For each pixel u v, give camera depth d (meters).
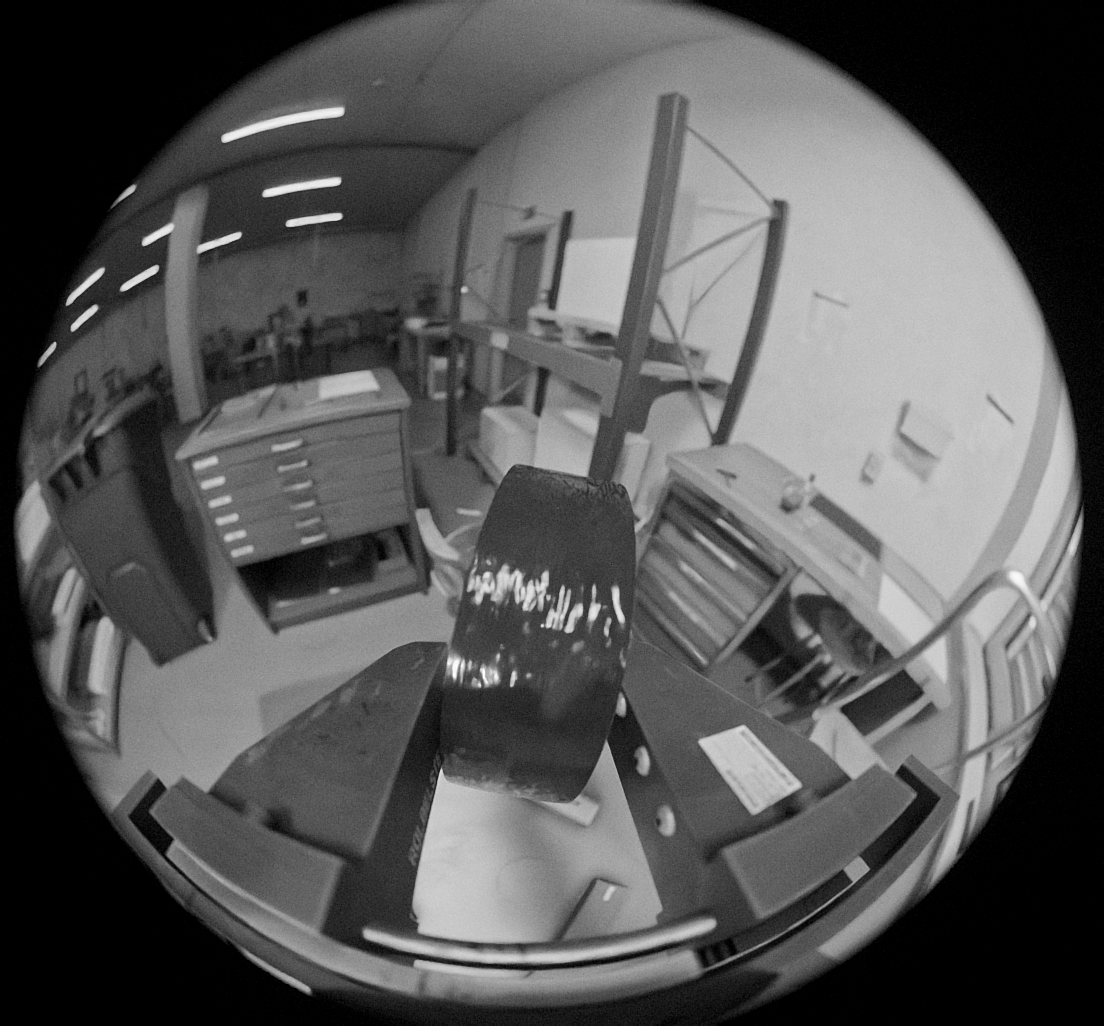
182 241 1.149
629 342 0.870
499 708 0.063
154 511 0.647
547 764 0.064
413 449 2.754
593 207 1.753
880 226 0.442
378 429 0.979
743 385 1.324
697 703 0.061
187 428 2.726
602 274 1.115
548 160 1.873
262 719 0.813
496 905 0.158
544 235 2.475
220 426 0.705
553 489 0.094
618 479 1.618
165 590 0.695
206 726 0.646
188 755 0.485
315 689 1.014
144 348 3.538
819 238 0.742
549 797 0.071
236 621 1.109
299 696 0.963
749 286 1.166
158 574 0.656
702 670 1.201
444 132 2.107
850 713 0.918
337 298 7.519
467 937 0.117
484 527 0.079
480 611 0.068
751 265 1.104
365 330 8.259
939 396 0.557
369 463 1.026
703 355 1.245
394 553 1.571
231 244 3.839
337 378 1.149
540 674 0.064
